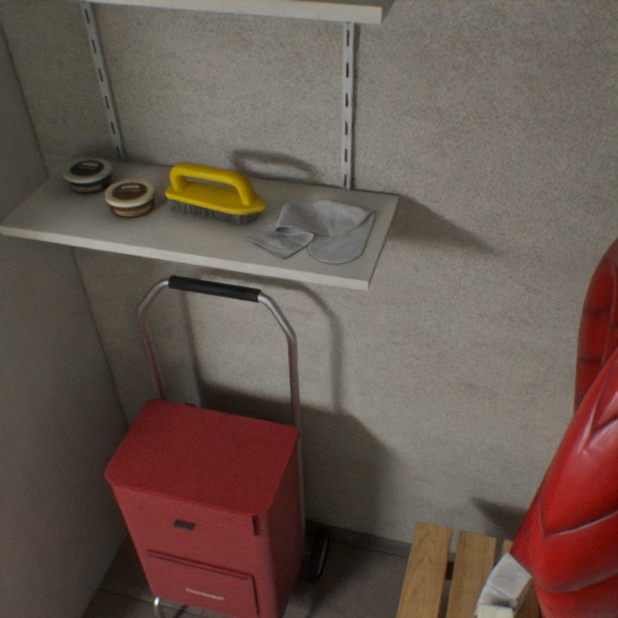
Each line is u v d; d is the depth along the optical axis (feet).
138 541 5.226
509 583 4.321
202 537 4.913
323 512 6.535
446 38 3.349
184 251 3.610
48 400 5.048
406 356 4.868
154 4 2.734
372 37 3.436
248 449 4.856
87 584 6.172
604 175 3.610
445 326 4.589
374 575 6.441
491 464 5.428
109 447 6.093
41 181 4.506
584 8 3.110
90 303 5.354
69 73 4.018
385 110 3.677
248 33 3.584
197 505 4.559
